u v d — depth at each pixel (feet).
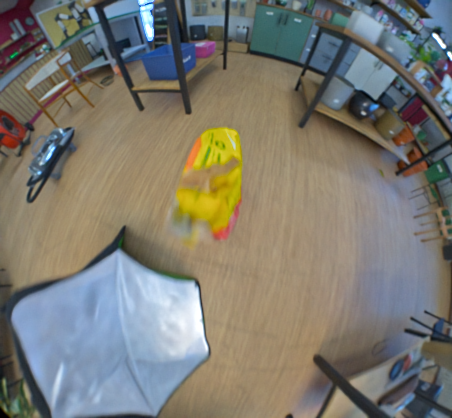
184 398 0.945
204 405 0.904
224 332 1.569
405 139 2.377
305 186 2.576
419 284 1.686
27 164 2.353
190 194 0.732
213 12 4.188
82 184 2.273
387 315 1.508
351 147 3.230
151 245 1.994
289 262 2.033
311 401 0.865
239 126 3.062
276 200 2.423
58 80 3.844
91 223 1.995
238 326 1.619
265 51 5.233
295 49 4.666
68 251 1.709
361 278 1.905
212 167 0.858
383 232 2.292
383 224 2.372
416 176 3.366
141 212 2.179
